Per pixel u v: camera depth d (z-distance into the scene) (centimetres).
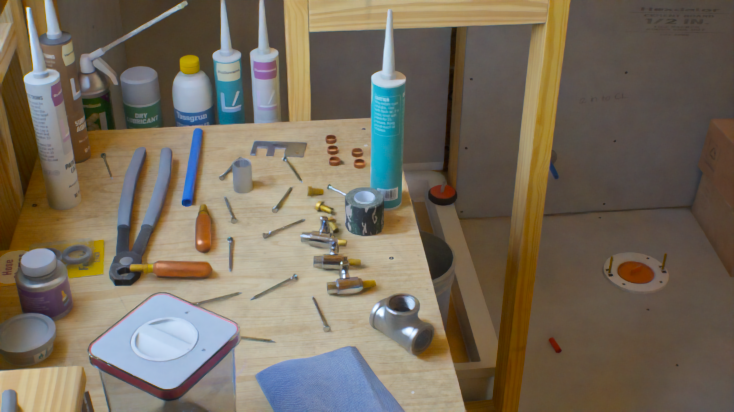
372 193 151.7
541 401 242.9
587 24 273.3
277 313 136.6
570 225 303.4
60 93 147.6
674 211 309.9
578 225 303.4
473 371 233.8
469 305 256.7
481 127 287.8
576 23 272.8
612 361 254.6
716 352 257.6
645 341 260.9
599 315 269.2
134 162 163.3
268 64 177.5
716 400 243.6
